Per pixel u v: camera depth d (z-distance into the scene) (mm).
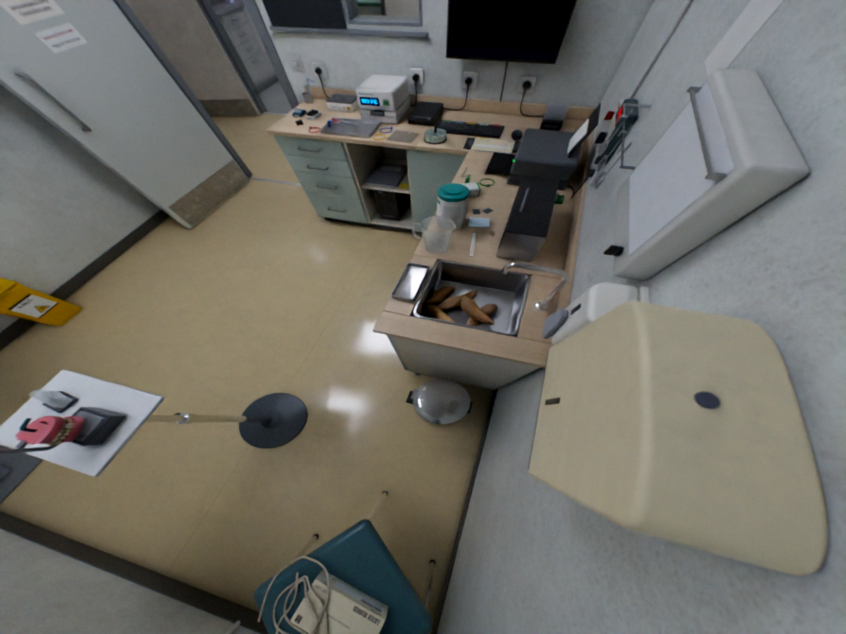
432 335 929
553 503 580
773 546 197
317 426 1603
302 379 1752
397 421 1605
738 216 359
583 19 1271
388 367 1778
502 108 1681
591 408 319
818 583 196
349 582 899
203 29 2821
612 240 745
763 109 362
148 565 1302
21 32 1407
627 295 502
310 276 2187
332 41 1576
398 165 2102
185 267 2273
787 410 233
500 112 1704
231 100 3451
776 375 249
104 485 1478
